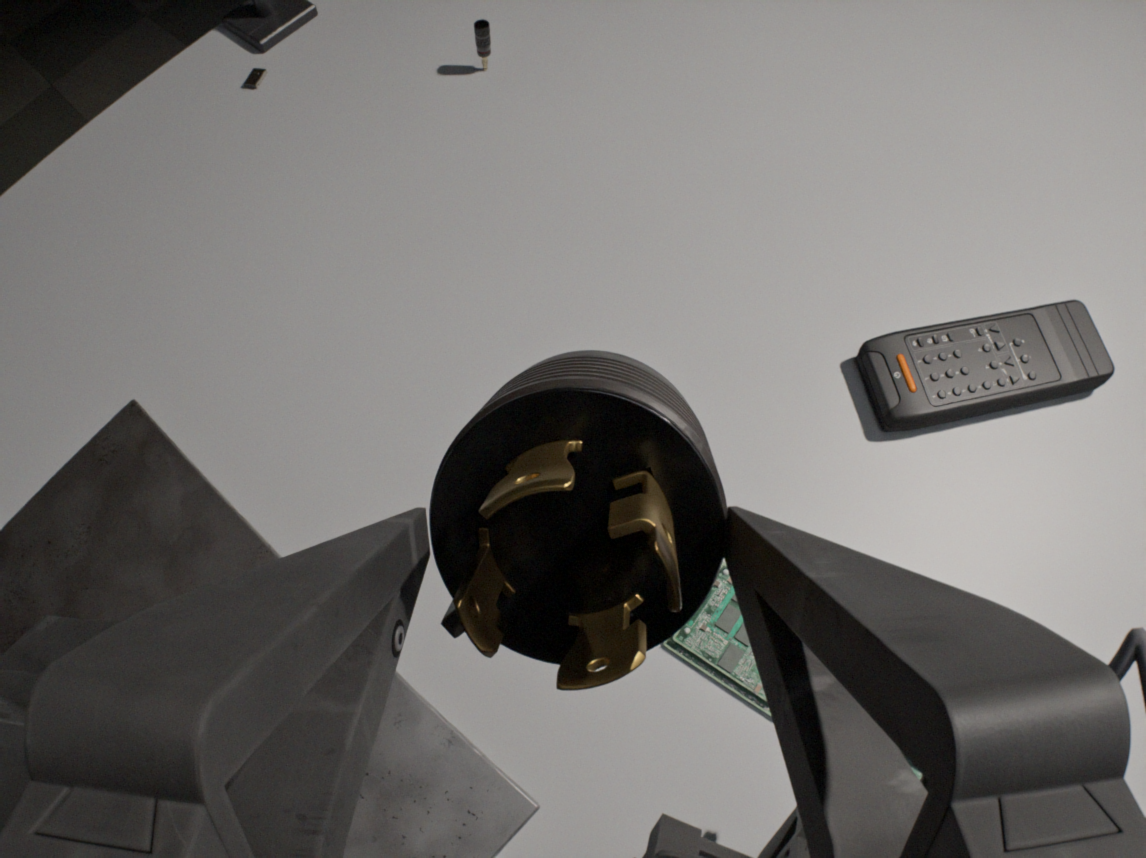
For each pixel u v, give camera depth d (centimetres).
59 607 44.1
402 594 13.1
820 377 50.8
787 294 53.2
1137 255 54.7
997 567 45.7
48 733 6.9
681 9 64.4
